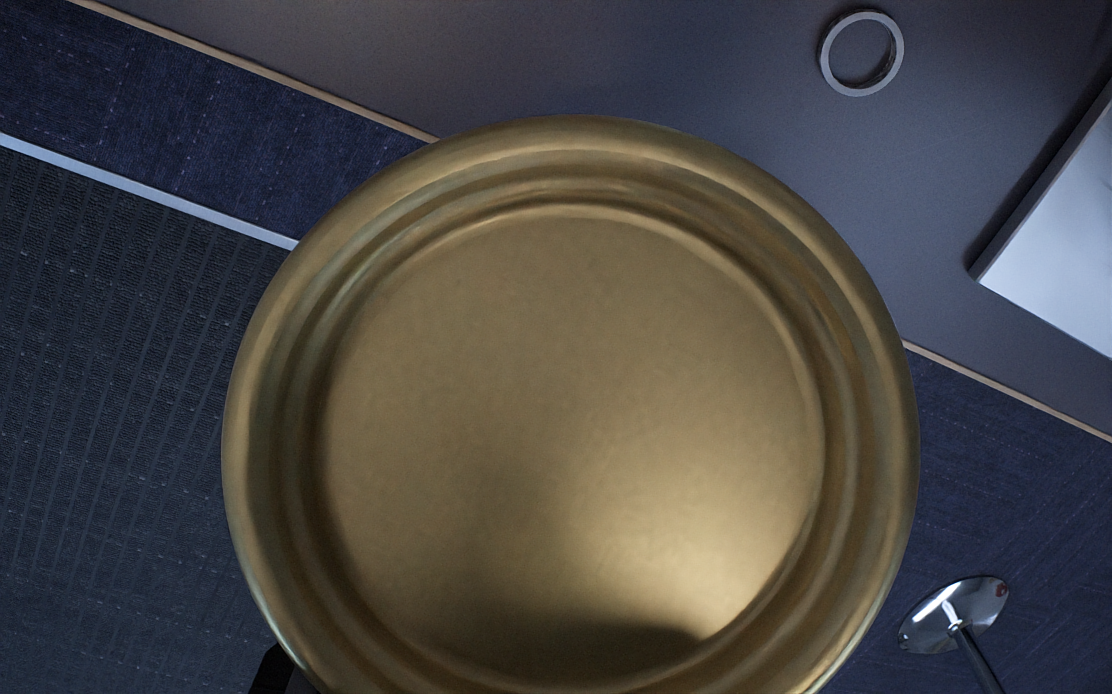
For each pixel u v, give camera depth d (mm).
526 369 162
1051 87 482
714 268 162
